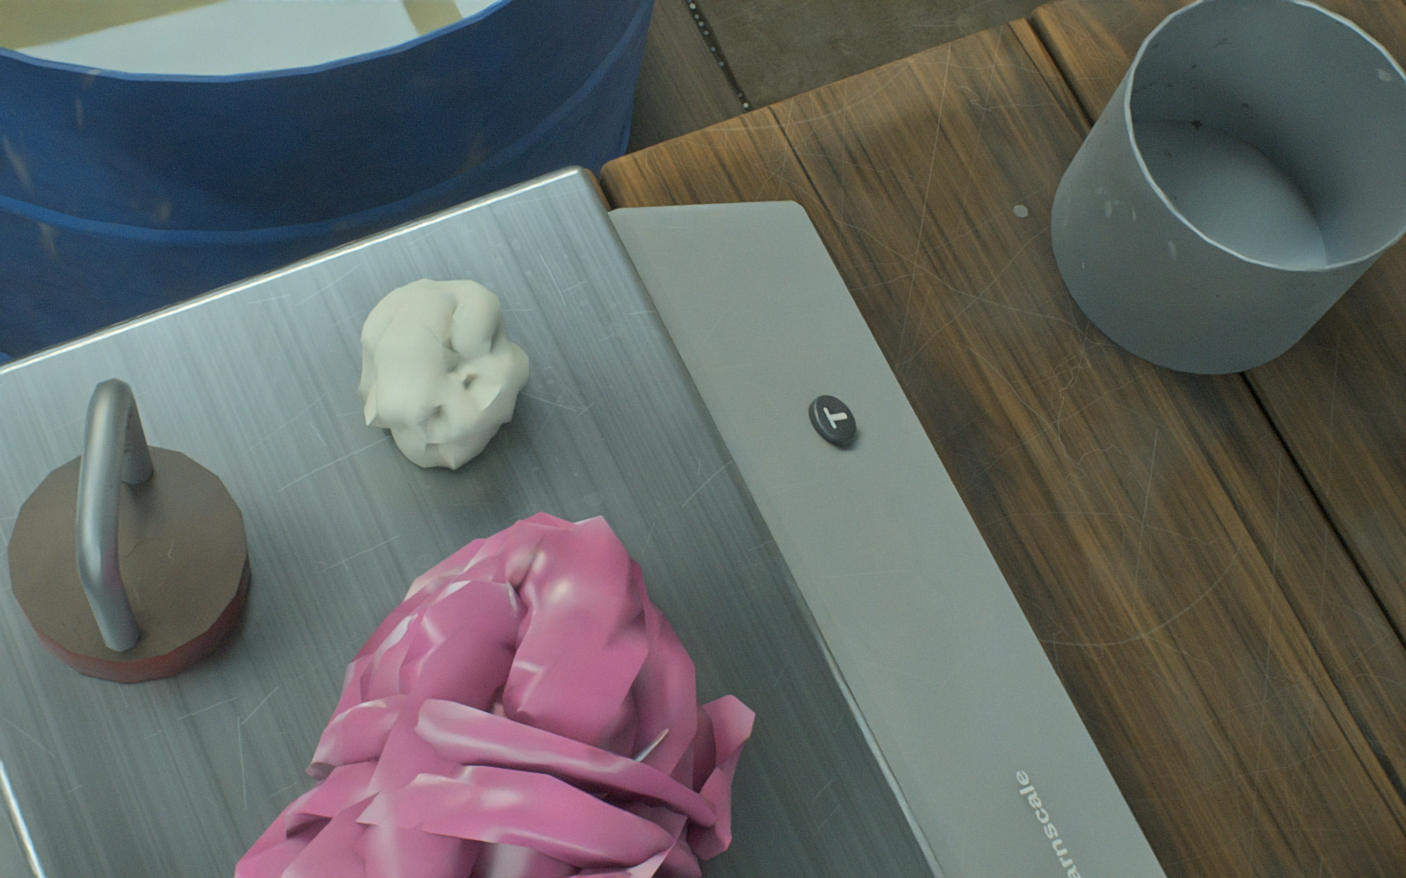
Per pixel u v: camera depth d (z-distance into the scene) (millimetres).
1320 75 779
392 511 615
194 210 1096
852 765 605
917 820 604
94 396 524
